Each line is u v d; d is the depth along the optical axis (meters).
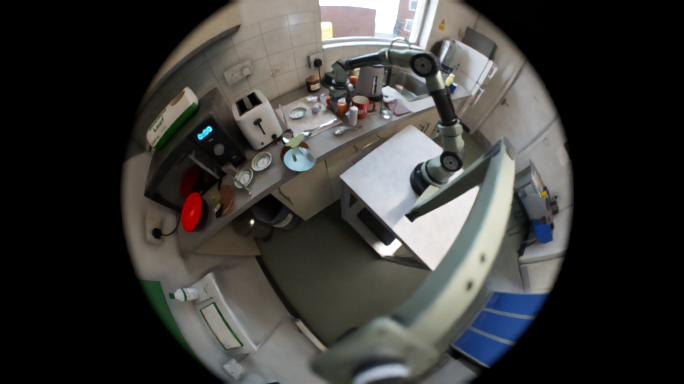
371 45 0.686
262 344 0.426
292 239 1.290
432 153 0.671
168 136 0.241
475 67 0.739
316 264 1.213
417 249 0.496
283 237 1.293
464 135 1.954
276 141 0.586
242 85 0.514
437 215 0.547
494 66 0.578
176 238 0.375
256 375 0.190
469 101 1.118
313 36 0.480
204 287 0.310
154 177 0.199
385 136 0.835
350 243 1.295
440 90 0.261
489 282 1.050
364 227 1.206
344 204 0.884
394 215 0.546
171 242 0.327
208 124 0.293
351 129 0.615
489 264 0.060
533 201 0.781
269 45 0.407
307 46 0.528
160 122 0.173
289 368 0.377
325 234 1.321
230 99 0.529
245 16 0.174
